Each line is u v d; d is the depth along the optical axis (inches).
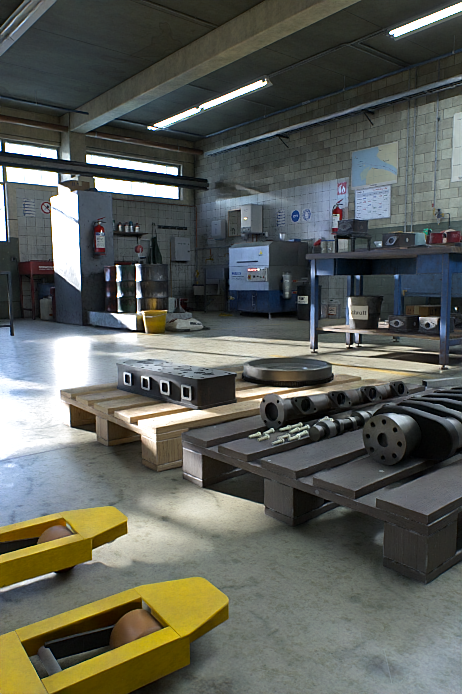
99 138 390.87
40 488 63.51
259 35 223.48
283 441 60.65
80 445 80.06
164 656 31.02
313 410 68.33
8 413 99.99
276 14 214.36
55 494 61.67
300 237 361.54
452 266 142.16
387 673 33.24
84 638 33.15
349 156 326.42
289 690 31.92
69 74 295.60
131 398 84.83
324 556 47.35
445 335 142.89
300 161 356.20
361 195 321.86
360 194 322.34
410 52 270.67
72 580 43.88
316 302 176.95
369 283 322.94
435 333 151.20
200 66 255.26
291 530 52.31
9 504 59.01
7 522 54.58
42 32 245.63
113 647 33.24
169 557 47.40
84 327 286.95
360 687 32.11
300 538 50.68
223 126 397.74
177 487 63.45
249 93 316.97
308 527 52.92
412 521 43.13
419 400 61.41
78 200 289.22
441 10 221.90
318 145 343.72
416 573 43.26
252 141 374.14
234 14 230.50
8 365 157.81
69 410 89.74
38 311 373.99
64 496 61.08
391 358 165.31
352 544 49.45
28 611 39.80
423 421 53.87
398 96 287.04
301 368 102.95
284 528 52.75
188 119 379.78
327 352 180.18
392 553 44.76
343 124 327.84
